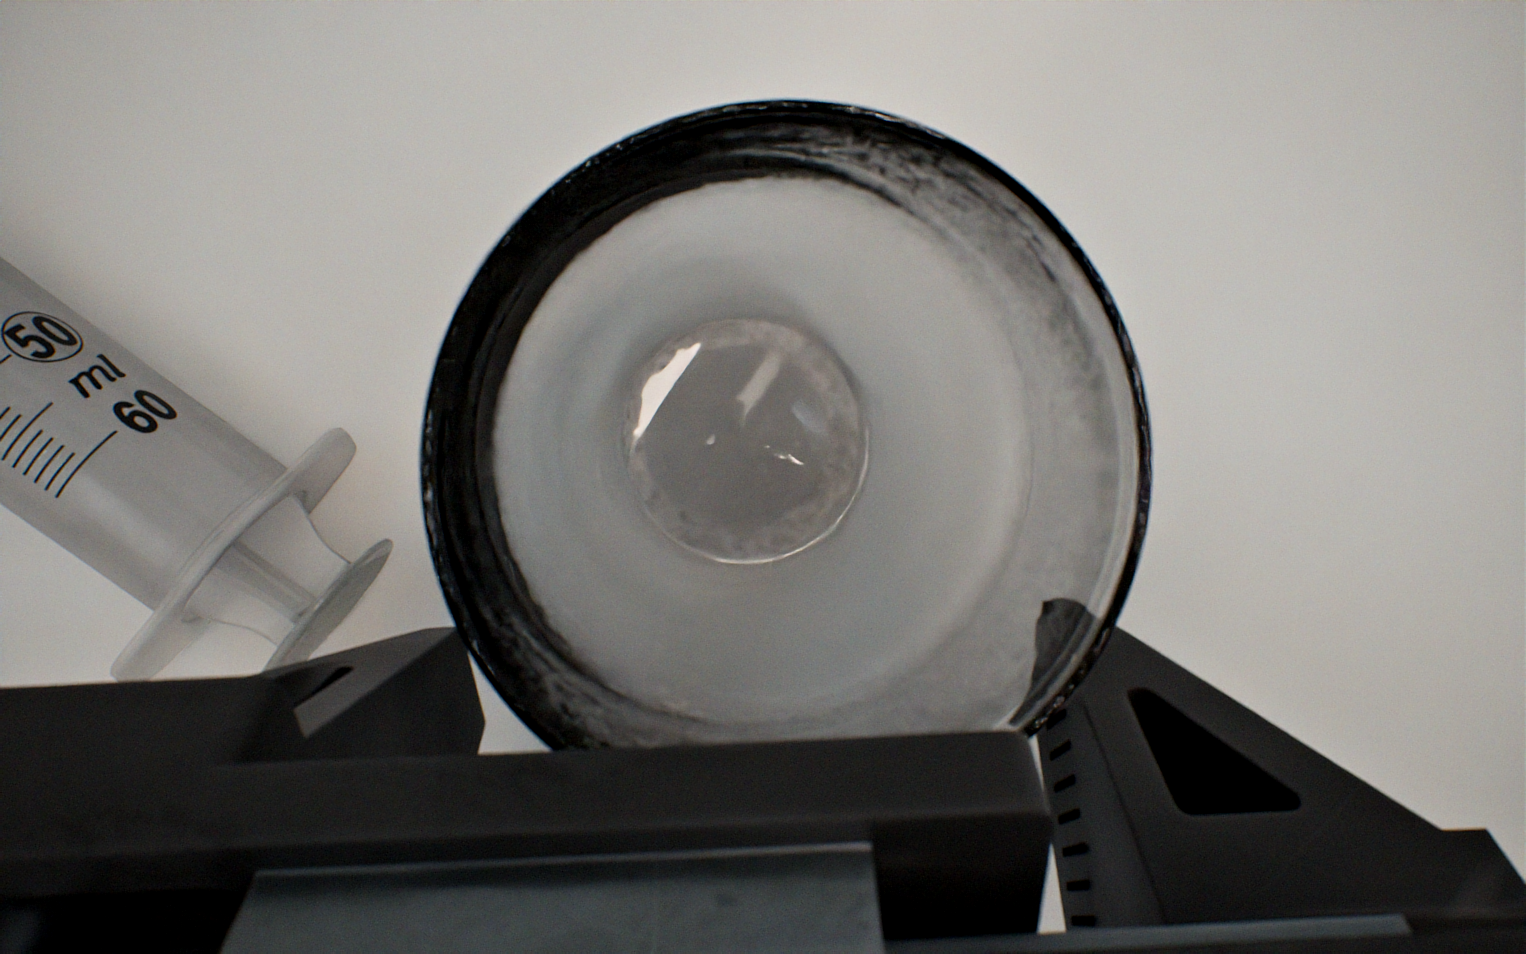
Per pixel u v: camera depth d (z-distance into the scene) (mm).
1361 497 212
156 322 184
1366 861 94
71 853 68
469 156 188
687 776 72
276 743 80
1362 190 208
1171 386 206
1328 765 104
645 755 73
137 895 75
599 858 69
